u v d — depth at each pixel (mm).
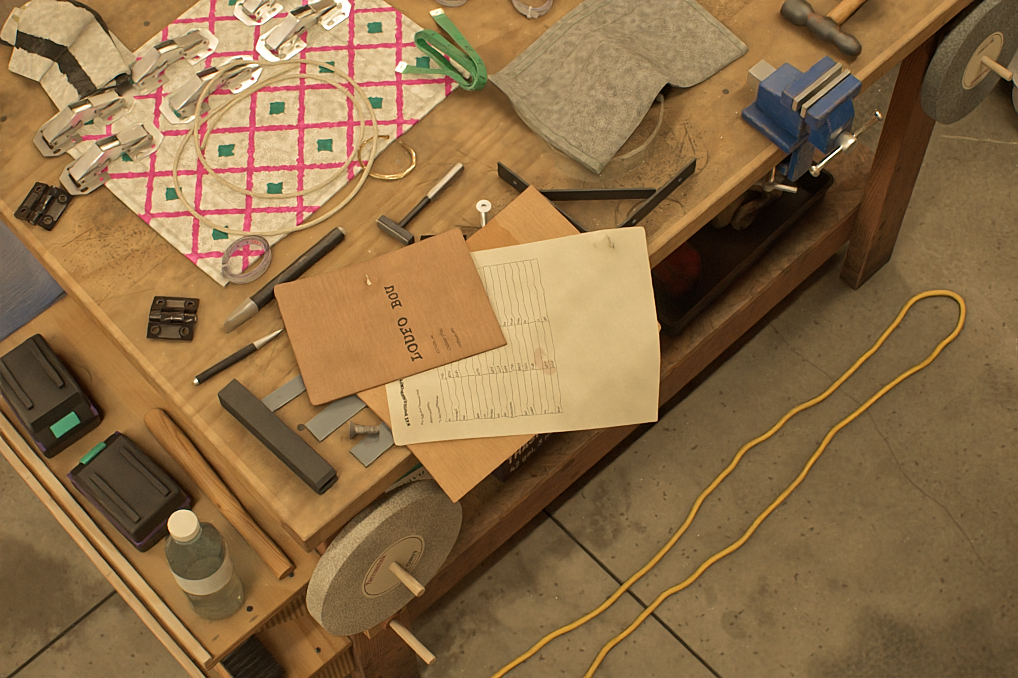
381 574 1815
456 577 2331
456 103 1909
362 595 1814
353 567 1758
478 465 1702
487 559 2487
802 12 1936
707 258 2480
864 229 2569
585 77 1901
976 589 2449
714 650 2411
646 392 1784
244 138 1884
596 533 2506
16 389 1889
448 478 1692
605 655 2410
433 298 1763
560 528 2511
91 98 1888
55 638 2431
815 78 1805
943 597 2445
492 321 1752
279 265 1804
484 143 1880
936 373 2632
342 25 1964
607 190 1820
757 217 2515
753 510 2520
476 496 2299
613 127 1865
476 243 1795
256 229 1822
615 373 1764
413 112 1898
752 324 2544
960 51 2089
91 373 1968
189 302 1776
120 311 1778
